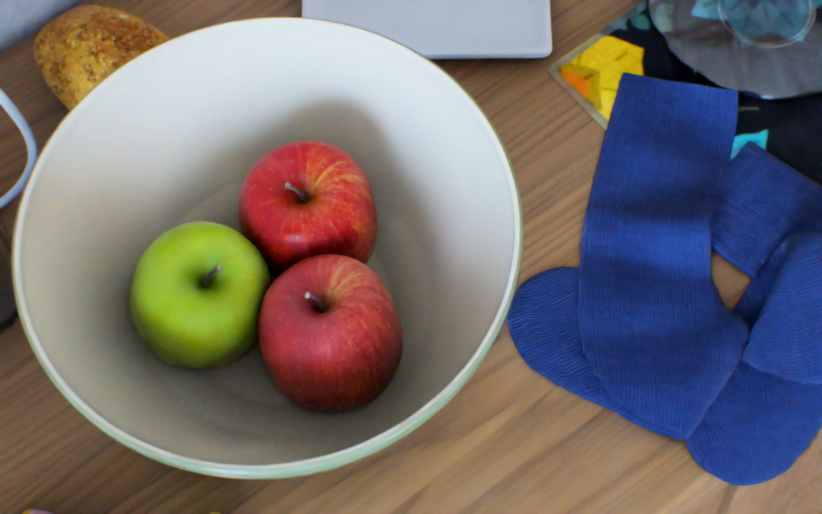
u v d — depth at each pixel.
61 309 0.796
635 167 0.901
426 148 0.843
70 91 0.894
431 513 0.819
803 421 0.834
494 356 0.857
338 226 0.805
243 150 0.872
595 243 0.879
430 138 0.838
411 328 0.839
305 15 0.946
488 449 0.833
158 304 0.781
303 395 0.791
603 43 0.944
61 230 0.811
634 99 0.922
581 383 0.845
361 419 0.806
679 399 0.827
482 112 0.794
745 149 0.904
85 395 0.758
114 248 0.842
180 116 0.852
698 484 0.821
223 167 0.873
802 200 0.887
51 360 0.752
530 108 0.927
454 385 0.728
